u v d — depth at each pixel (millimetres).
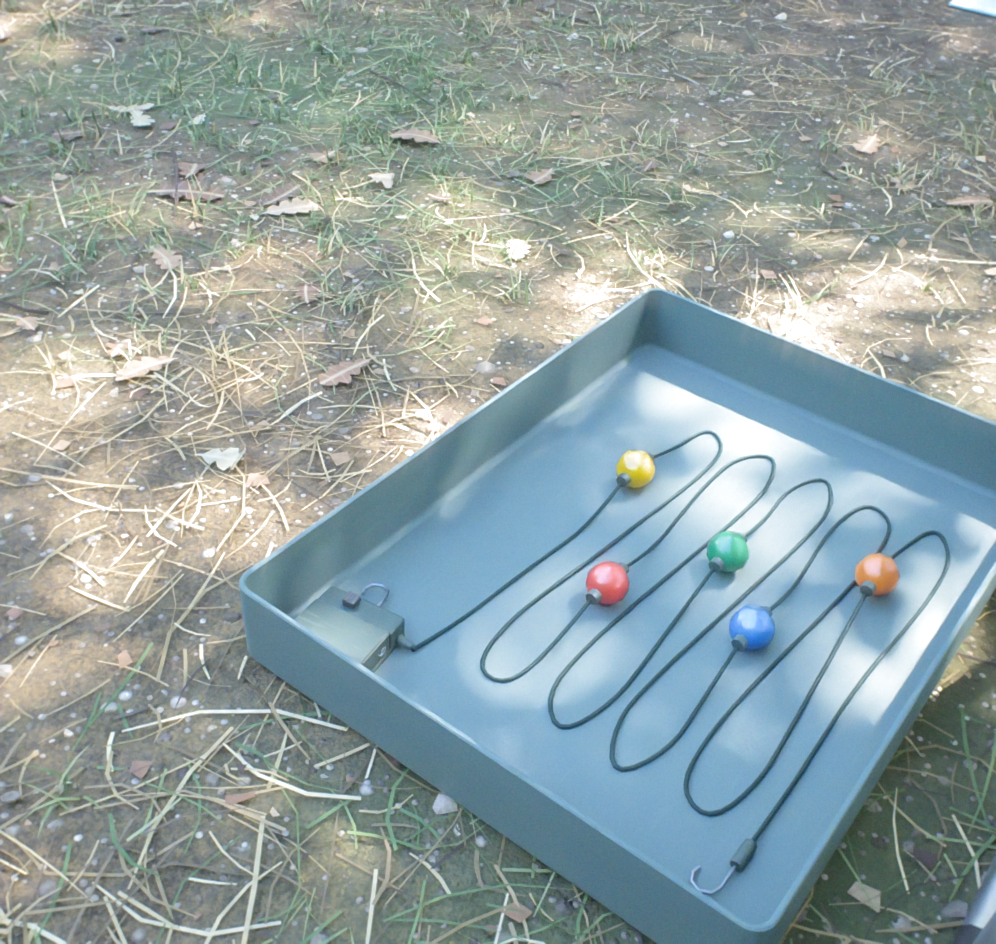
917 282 1276
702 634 829
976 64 1886
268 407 1035
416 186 1408
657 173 1467
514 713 766
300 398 1049
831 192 1464
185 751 733
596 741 752
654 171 1476
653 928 638
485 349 1129
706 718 772
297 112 1568
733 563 863
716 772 738
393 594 847
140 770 722
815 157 1548
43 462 956
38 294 1154
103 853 672
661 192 1436
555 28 1899
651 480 969
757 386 1077
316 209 1333
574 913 665
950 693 812
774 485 973
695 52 1853
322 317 1158
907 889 686
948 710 800
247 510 923
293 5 1928
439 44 1799
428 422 1029
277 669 774
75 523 901
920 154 1573
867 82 1780
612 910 656
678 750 750
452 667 795
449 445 906
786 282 1264
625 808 713
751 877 680
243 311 1159
